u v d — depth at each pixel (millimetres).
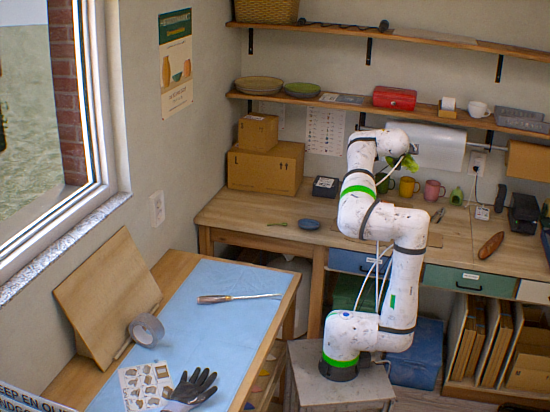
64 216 1652
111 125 1819
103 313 1690
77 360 1668
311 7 2596
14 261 1423
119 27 1649
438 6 2415
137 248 1928
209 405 1530
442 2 2400
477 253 2311
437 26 2460
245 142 2769
